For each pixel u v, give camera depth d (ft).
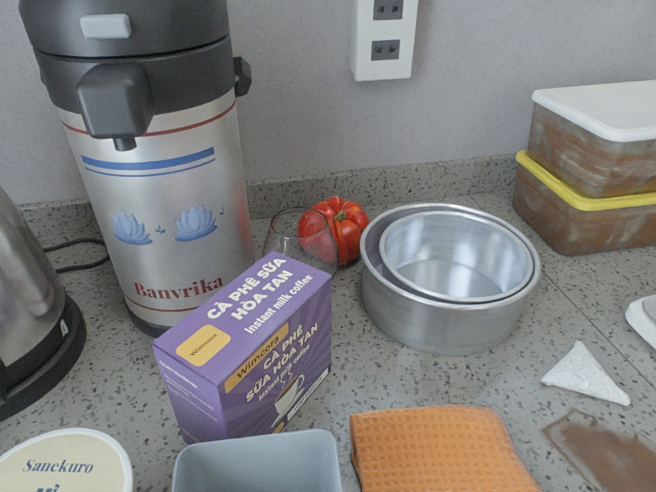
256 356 1.057
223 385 0.982
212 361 1.010
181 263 1.412
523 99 2.245
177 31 1.065
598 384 1.401
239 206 1.485
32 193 1.984
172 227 1.332
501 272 1.788
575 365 1.461
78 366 1.512
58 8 0.992
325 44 1.892
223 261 1.496
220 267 1.497
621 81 2.308
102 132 0.983
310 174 2.203
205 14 1.109
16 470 0.869
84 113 0.958
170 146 1.200
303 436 1.023
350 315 1.702
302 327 1.208
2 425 1.337
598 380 1.413
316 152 2.167
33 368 1.378
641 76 2.317
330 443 1.018
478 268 1.893
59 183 1.984
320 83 1.981
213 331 1.083
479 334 1.484
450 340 1.494
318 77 1.964
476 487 1.143
